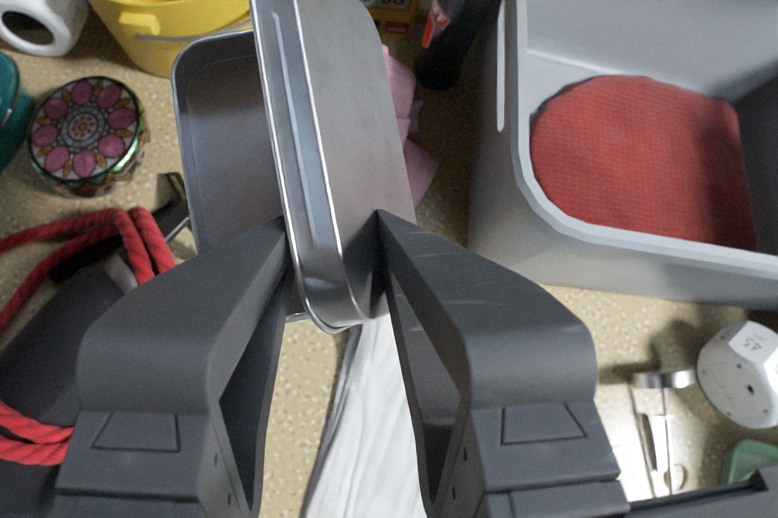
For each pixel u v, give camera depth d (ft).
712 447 1.305
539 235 0.931
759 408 1.165
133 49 1.221
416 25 1.525
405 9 1.369
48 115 1.139
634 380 1.249
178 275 0.303
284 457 1.146
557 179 1.403
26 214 1.196
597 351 1.330
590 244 0.838
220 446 0.249
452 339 0.264
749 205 1.491
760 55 1.431
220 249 0.351
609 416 1.287
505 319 0.264
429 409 0.354
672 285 1.190
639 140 1.489
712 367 1.261
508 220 0.989
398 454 1.171
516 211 0.939
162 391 0.226
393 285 0.419
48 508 0.872
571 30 1.464
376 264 0.448
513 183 0.851
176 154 1.301
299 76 0.391
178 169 1.291
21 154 1.234
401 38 1.503
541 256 1.046
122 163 1.142
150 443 0.217
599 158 1.439
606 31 1.449
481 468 0.222
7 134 1.166
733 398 1.237
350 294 0.393
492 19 1.246
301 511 1.118
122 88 1.188
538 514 0.208
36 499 0.837
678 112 1.543
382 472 1.154
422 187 1.284
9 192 1.202
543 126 1.446
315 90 0.396
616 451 1.264
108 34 1.367
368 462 1.154
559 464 0.224
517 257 1.092
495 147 1.087
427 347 0.386
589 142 1.450
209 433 0.229
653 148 1.490
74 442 0.212
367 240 0.439
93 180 1.119
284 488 1.127
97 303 0.895
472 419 0.241
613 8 1.368
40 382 0.838
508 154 0.863
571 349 0.248
